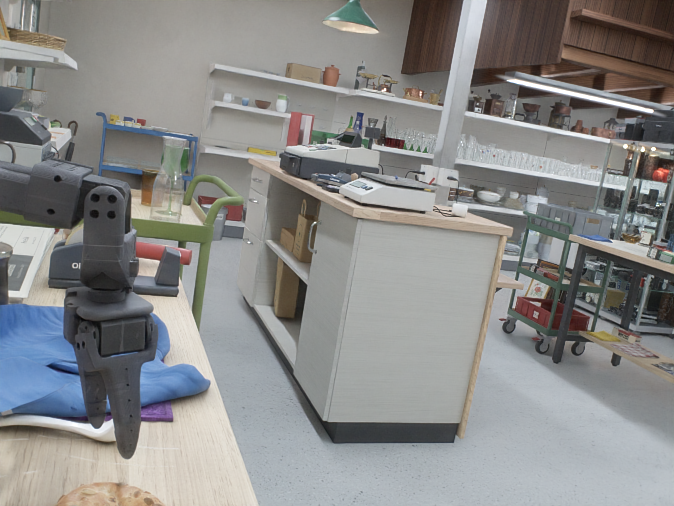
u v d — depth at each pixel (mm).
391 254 2448
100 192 405
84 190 413
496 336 4481
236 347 3419
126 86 6285
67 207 404
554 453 2798
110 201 413
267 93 6665
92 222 408
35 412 601
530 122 7128
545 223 4372
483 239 2558
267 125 6736
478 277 2589
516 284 2750
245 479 583
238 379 3011
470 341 2644
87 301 434
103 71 6193
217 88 6501
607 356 4454
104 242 412
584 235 3965
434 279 2529
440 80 7279
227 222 6364
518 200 7366
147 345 441
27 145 1882
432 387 2636
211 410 705
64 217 405
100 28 6105
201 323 3705
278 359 3350
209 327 3661
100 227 409
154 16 6226
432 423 2675
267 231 3791
